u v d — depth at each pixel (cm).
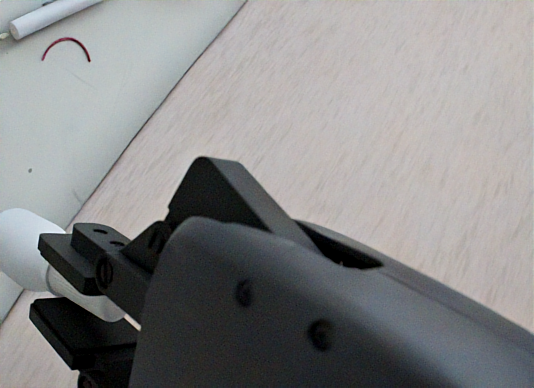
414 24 37.8
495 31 33.7
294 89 39.0
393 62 36.2
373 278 9.2
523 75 30.4
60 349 15.2
